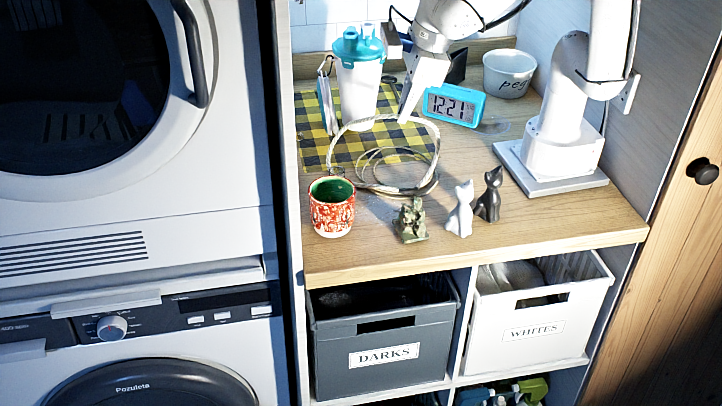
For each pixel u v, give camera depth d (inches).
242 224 44.07
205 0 34.11
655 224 48.44
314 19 61.60
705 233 50.36
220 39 35.45
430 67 43.23
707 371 64.27
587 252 56.65
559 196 51.30
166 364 50.29
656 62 45.75
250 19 35.09
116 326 46.39
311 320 49.44
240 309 49.21
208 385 51.56
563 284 52.77
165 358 51.67
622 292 53.64
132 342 49.25
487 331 54.75
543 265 65.51
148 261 44.40
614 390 62.85
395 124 58.86
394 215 49.19
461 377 58.39
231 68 36.65
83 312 43.91
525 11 64.44
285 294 59.91
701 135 43.59
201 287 45.94
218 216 43.21
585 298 54.69
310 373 58.44
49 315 45.62
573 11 55.69
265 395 56.93
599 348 58.43
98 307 43.93
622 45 41.58
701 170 44.05
